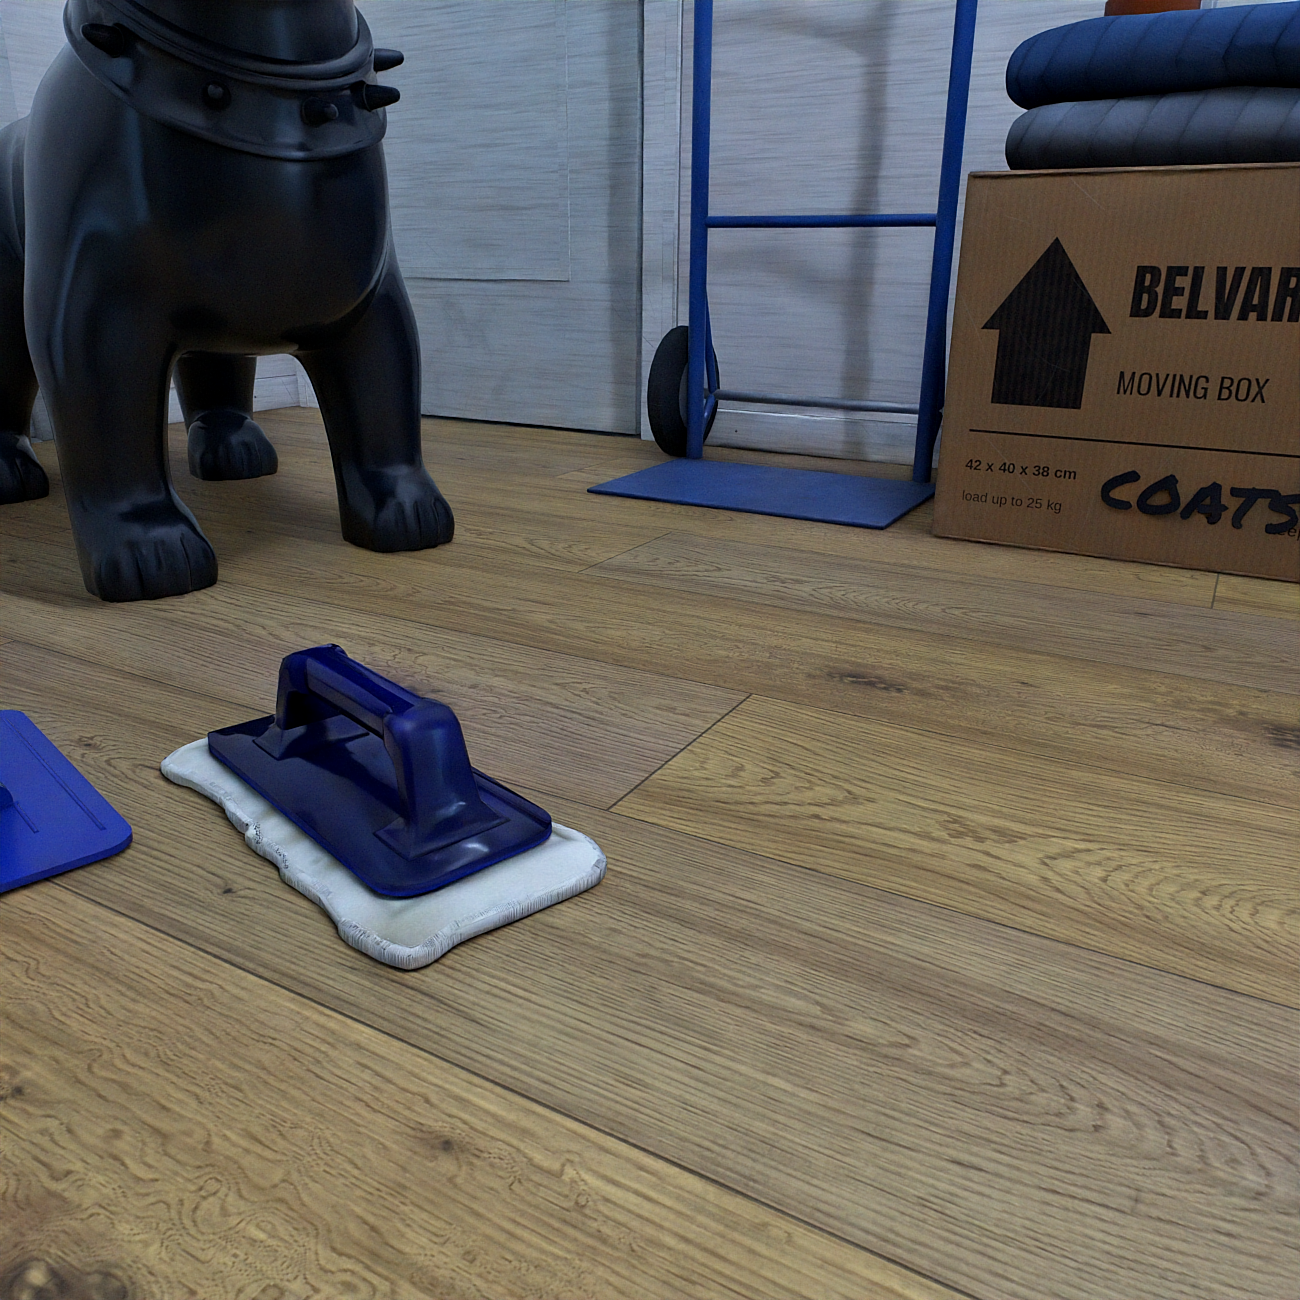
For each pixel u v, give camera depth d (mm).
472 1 1757
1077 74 1039
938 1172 358
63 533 1179
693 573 1051
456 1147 367
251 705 729
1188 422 1043
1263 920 499
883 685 775
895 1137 373
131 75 826
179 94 829
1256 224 968
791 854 551
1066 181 1033
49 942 474
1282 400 1000
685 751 667
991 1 1402
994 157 1456
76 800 581
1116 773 644
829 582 1026
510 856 516
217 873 529
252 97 845
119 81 829
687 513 1304
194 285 893
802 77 1548
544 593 983
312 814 542
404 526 1108
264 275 909
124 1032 419
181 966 459
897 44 1473
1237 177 965
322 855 521
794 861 545
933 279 1354
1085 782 632
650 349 1786
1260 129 975
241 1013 431
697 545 1156
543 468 1580
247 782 585
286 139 868
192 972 455
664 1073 401
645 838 565
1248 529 1045
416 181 1916
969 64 1265
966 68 1265
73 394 908
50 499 1345
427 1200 346
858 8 1484
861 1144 370
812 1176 356
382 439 1112
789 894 516
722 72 1602
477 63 1786
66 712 714
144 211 860
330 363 1078
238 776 601
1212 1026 429
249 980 450
